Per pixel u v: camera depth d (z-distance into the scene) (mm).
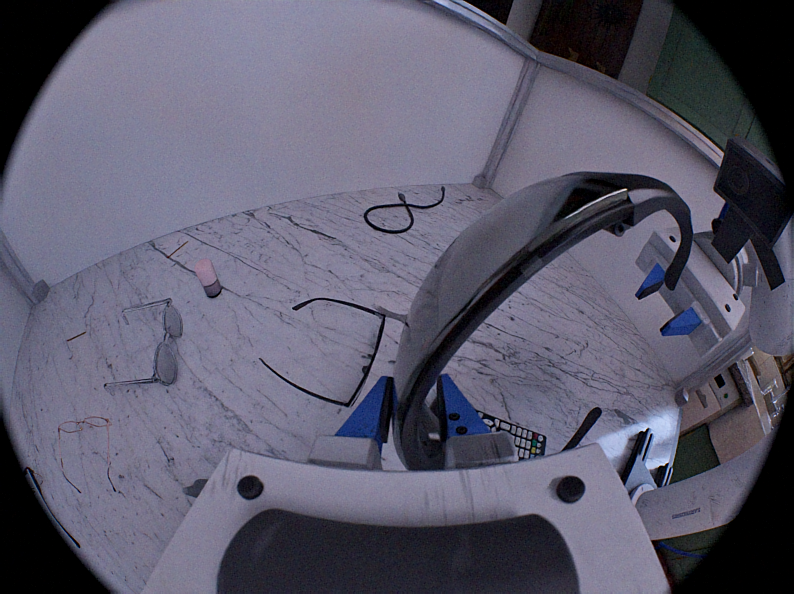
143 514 131
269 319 365
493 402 346
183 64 216
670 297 110
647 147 376
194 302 350
